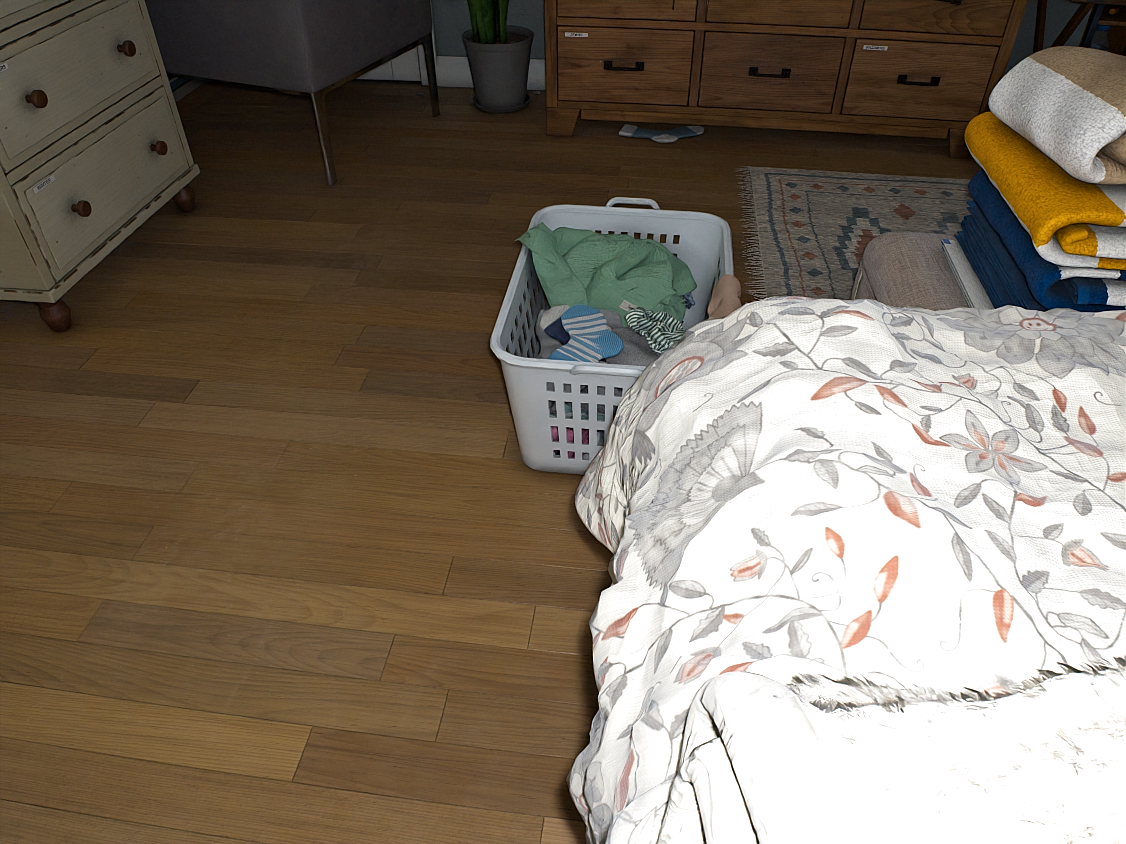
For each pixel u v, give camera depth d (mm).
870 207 2363
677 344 769
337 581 1327
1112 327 689
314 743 1111
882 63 2497
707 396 649
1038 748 308
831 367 611
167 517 1434
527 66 2916
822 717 332
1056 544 479
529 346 1608
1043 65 990
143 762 1087
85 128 1850
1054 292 940
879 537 465
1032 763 301
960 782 306
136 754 1095
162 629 1252
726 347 700
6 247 1715
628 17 2506
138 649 1224
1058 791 286
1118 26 3013
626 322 1592
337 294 2005
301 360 1794
